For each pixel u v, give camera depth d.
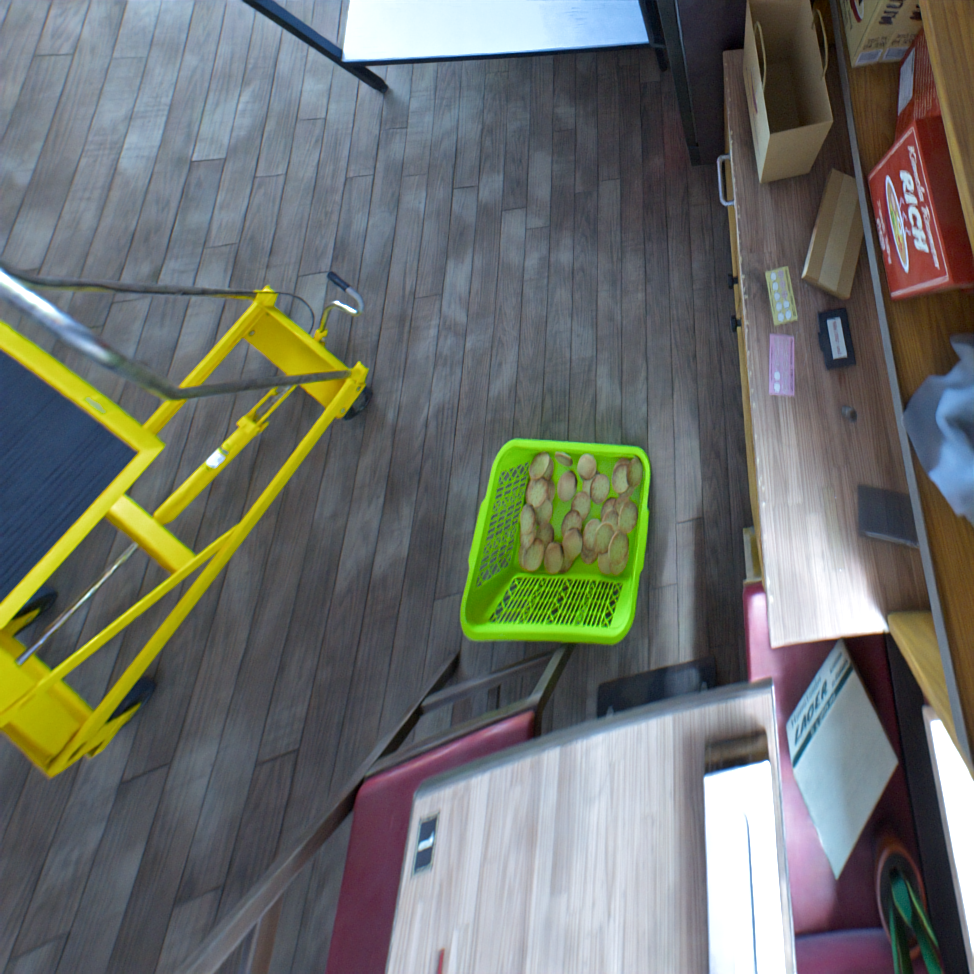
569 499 1.722
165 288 1.518
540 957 0.961
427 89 2.128
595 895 0.975
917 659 0.787
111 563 1.721
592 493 1.718
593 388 1.821
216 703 1.630
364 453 1.775
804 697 1.249
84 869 1.567
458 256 1.945
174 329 1.883
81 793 1.601
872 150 0.821
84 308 1.904
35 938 1.545
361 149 2.055
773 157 0.960
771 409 0.980
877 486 0.950
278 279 1.924
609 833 0.992
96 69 2.126
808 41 0.964
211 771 1.597
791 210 1.088
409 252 1.948
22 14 2.177
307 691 1.628
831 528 0.931
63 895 1.559
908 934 1.123
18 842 1.586
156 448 1.234
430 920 0.974
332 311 1.893
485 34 1.946
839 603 0.904
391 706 1.612
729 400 1.813
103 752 1.618
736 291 1.535
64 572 1.720
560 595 1.588
